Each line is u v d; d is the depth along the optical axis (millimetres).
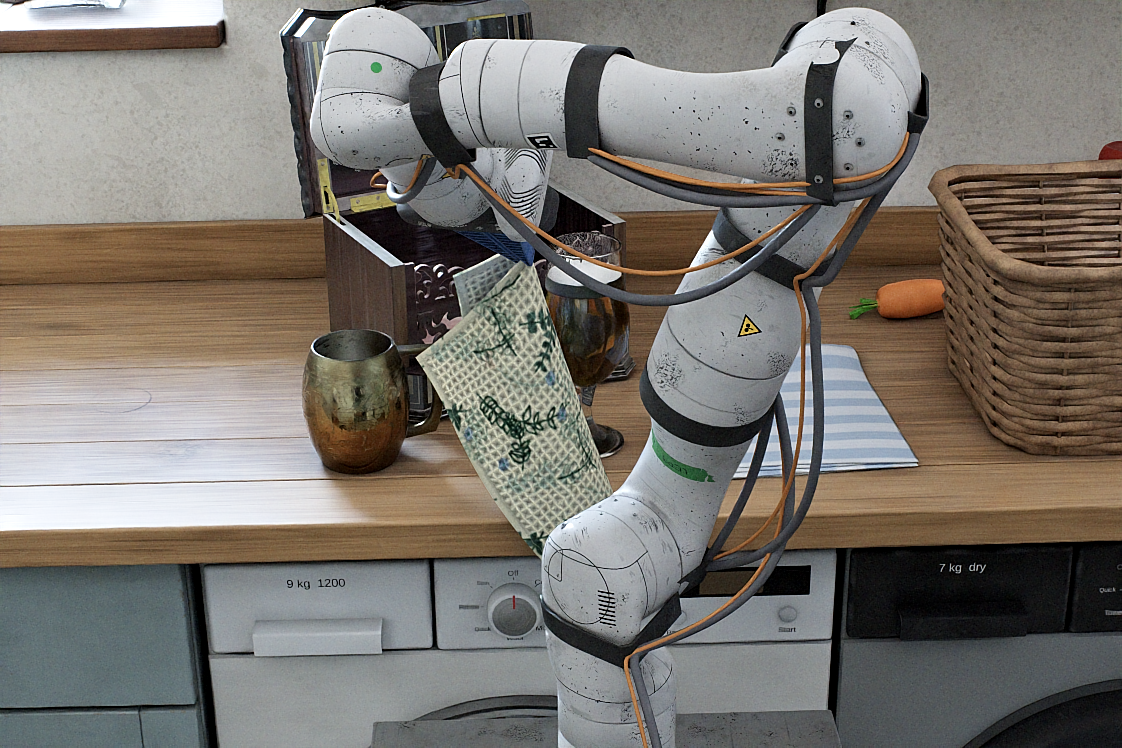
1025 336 1693
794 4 2105
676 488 1355
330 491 1705
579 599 1358
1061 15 2118
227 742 1814
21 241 2177
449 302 1822
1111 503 1662
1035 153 2184
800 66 1082
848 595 1764
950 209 1807
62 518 1663
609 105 1139
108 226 2175
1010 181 1928
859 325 2049
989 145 2179
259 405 1879
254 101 2136
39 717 1761
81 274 2196
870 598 1760
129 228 2174
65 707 1770
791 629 1771
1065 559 1748
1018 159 2187
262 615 1751
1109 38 2130
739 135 1108
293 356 1992
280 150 2161
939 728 1827
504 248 1516
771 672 1796
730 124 1107
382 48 1205
